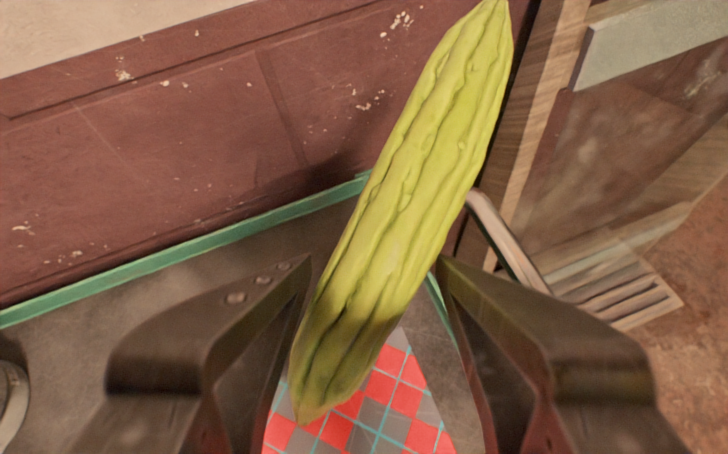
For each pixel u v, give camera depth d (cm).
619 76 54.4
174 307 8.7
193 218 45.3
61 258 42.5
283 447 29.0
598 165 80.5
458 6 34.4
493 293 9.7
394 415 29.4
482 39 13.8
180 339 7.2
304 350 12.6
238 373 10.6
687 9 38.3
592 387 6.6
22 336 36.0
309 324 12.8
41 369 34.2
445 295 13.2
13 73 25.6
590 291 111.7
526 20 38.9
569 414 6.5
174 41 27.8
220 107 33.9
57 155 31.9
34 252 40.2
